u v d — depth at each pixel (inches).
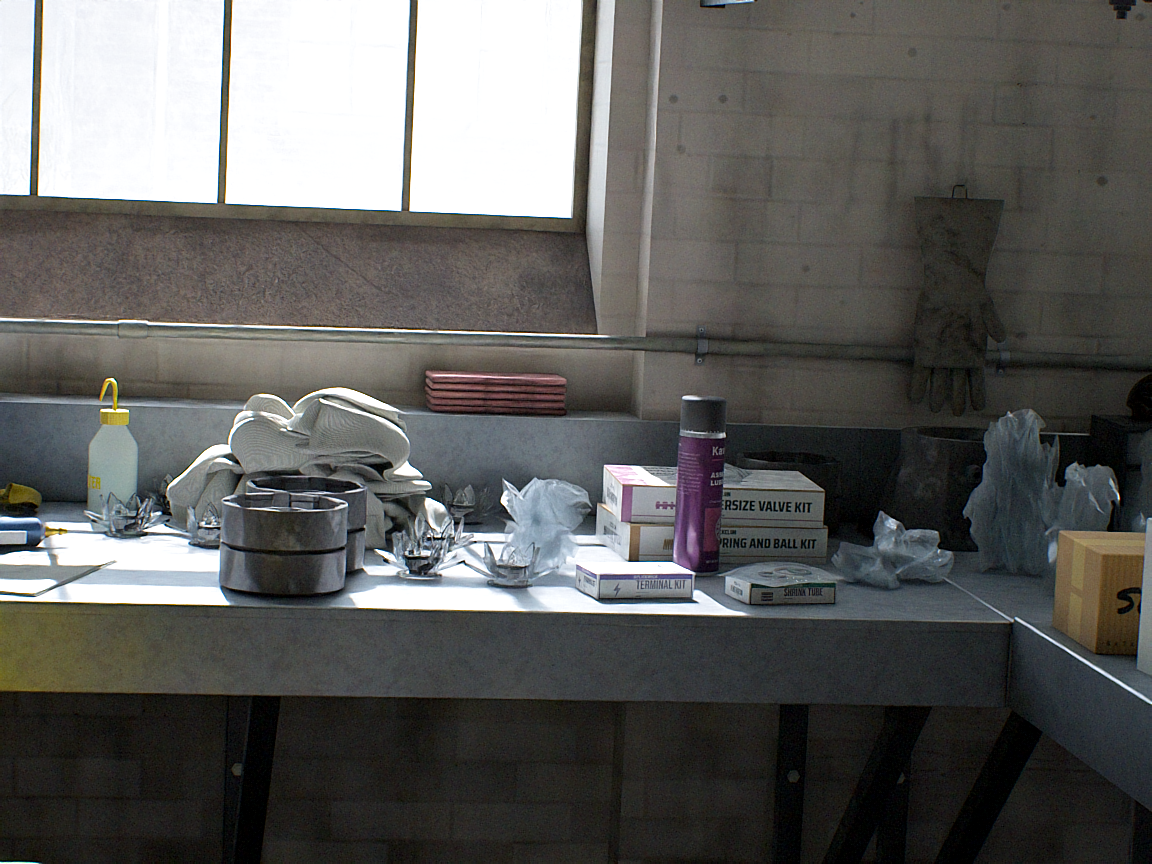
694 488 165.99
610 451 187.47
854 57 187.54
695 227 187.38
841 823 175.11
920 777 194.19
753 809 192.75
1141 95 190.66
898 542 181.30
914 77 188.28
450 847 194.09
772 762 192.54
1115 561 148.31
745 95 186.80
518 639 153.48
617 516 172.31
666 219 187.03
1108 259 191.70
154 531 173.12
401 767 192.93
